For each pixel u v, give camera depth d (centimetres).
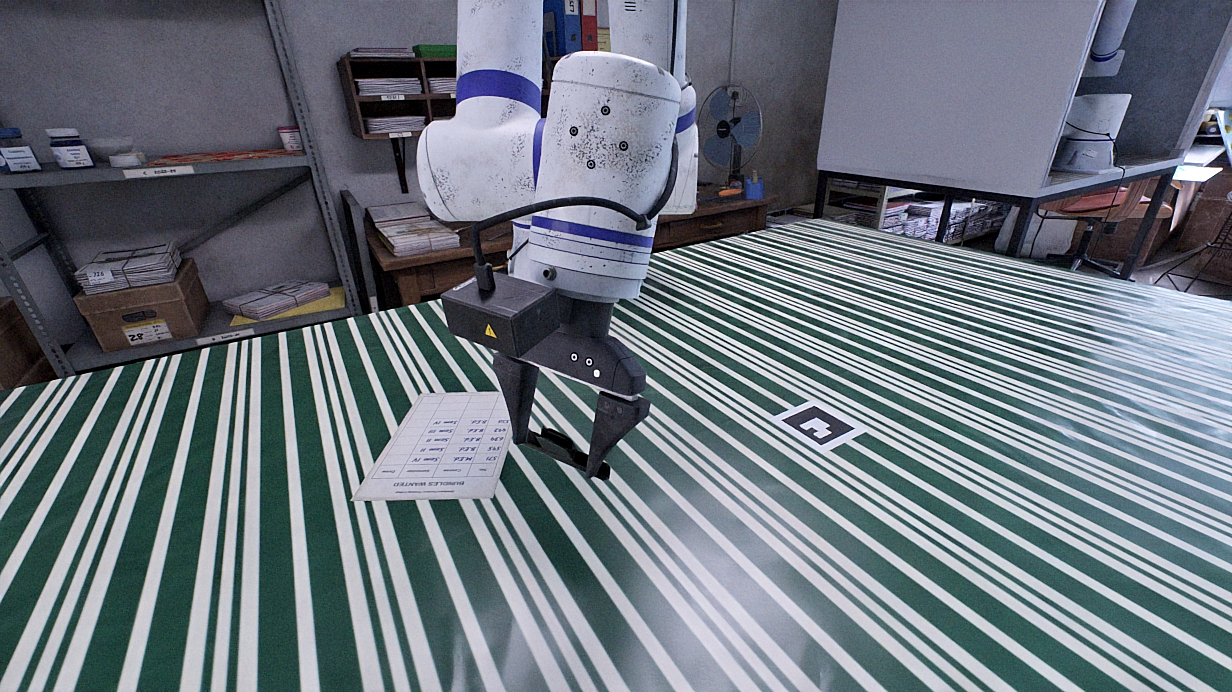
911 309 94.6
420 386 75.2
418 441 63.2
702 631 40.3
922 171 233.2
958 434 61.4
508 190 50.4
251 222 217.0
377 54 189.3
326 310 205.1
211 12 189.0
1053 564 44.9
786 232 145.3
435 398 72.0
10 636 42.1
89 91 181.2
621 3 74.6
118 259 181.6
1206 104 241.3
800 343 83.8
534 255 40.3
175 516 53.4
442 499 54.2
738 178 298.3
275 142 211.4
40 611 44.1
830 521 49.9
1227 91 417.6
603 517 51.2
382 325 95.5
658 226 226.6
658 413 67.1
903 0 223.8
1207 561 44.9
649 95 36.7
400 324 95.7
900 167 241.4
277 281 229.3
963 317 90.8
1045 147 192.9
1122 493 52.2
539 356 44.7
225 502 54.9
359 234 199.0
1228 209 334.7
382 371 79.7
